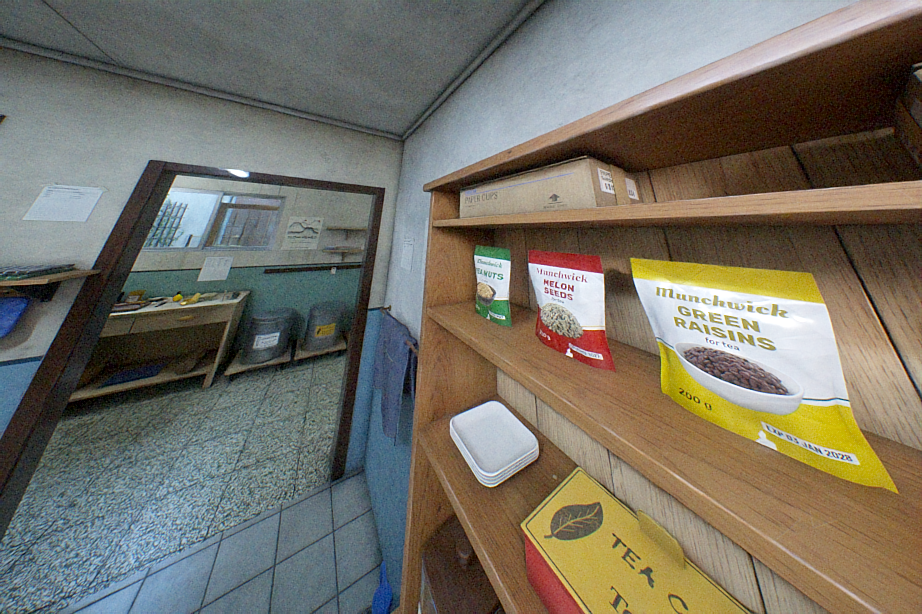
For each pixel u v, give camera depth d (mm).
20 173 913
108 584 797
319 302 2651
